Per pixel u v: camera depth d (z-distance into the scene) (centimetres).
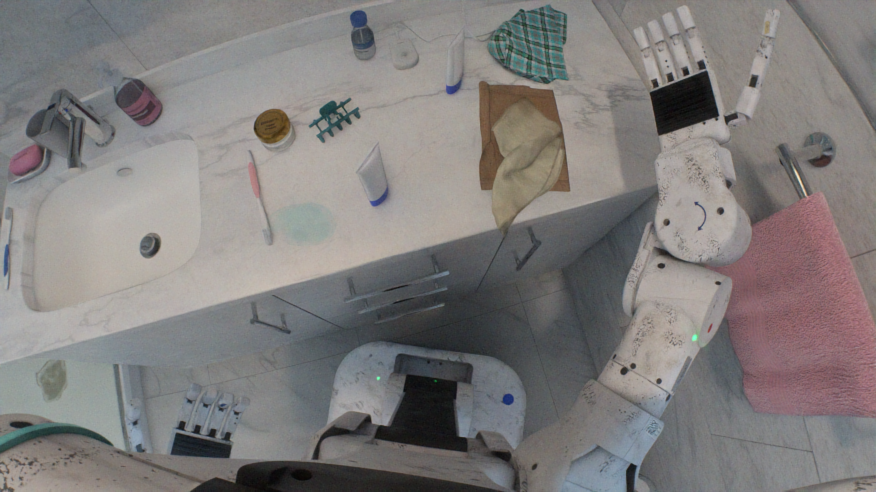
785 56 43.0
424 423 60.0
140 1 54.8
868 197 36.8
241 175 67.9
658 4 63.5
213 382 137.2
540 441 38.1
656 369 35.2
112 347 75.3
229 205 66.2
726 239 32.1
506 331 145.2
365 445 34.5
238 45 70.7
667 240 36.5
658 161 38.2
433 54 76.1
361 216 65.9
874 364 32.8
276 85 73.7
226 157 69.0
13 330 58.2
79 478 8.3
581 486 33.9
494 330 145.2
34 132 62.1
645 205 88.5
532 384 139.6
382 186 62.2
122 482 8.8
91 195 78.0
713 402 76.9
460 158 69.2
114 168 74.4
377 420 100.6
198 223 82.6
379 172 58.6
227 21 66.0
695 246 34.3
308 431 133.4
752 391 52.7
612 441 34.0
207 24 64.9
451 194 67.2
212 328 83.4
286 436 132.6
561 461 34.0
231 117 71.6
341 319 114.3
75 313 59.8
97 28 55.4
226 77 74.5
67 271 74.0
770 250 46.0
